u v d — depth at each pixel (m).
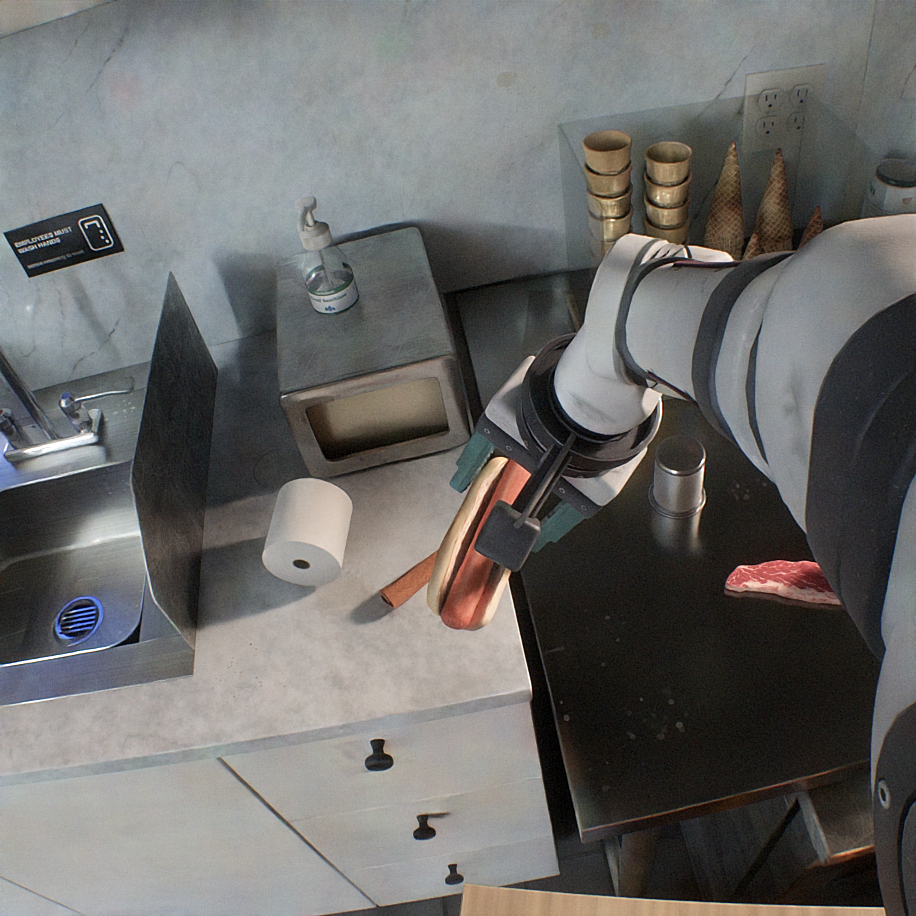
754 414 0.140
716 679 0.708
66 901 1.169
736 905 0.552
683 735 0.680
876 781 0.079
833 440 0.110
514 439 0.430
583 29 0.894
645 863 0.879
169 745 0.752
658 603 0.771
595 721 0.703
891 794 0.075
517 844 1.167
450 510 0.890
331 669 0.782
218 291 1.098
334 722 0.744
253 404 1.063
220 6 0.822
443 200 1.043
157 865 1.061
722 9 0.889
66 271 1.036
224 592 0.866
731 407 0.147
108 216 0.988
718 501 0.838
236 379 1.105
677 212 0.900
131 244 1.024
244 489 0.963
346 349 0.877
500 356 1.045
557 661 0.749
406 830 1.050
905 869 0.072
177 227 1.016
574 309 1.053
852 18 0.907
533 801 1.027
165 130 0.918
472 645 0.775
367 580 0.846
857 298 0.114
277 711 0.761
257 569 0.879
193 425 0.969
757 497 0.832
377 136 0.965
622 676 0.727
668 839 1.447
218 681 0.793
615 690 0.719
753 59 0.940
